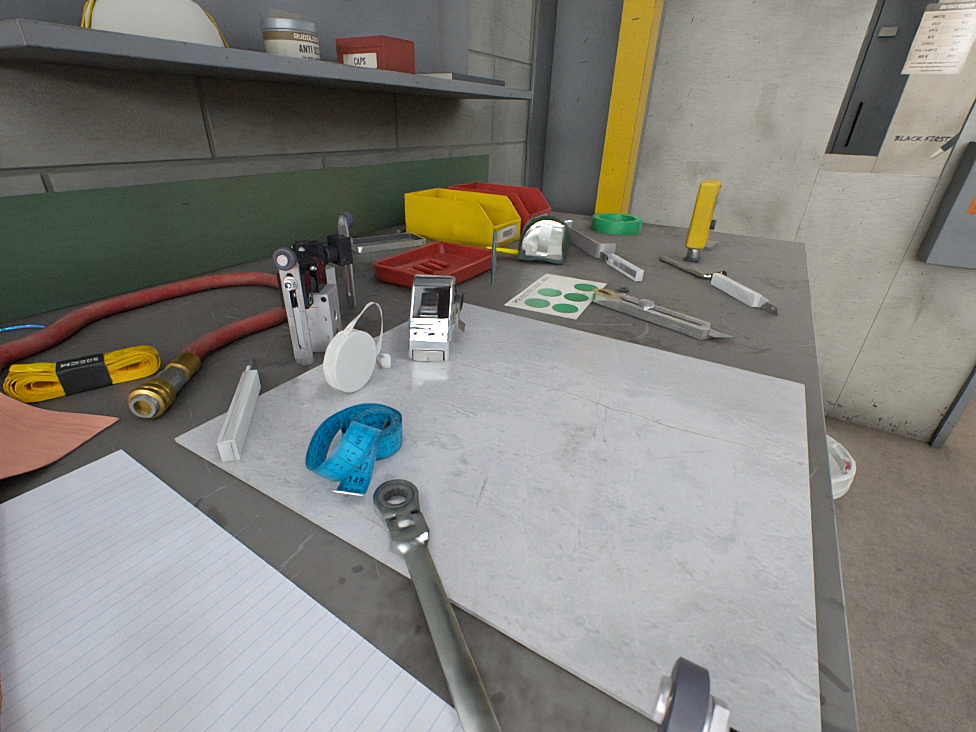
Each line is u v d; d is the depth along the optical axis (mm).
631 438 332
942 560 1334
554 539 250
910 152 2582
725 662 196
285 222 737
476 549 243
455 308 453
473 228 809
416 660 196
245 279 599
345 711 178
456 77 846
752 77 1672
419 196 840
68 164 536
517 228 868
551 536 252
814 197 1717
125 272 566
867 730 951
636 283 664
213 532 251
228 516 262
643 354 453
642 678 189
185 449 313
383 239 841
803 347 487
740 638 205
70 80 518
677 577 232
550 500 276
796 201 1749
